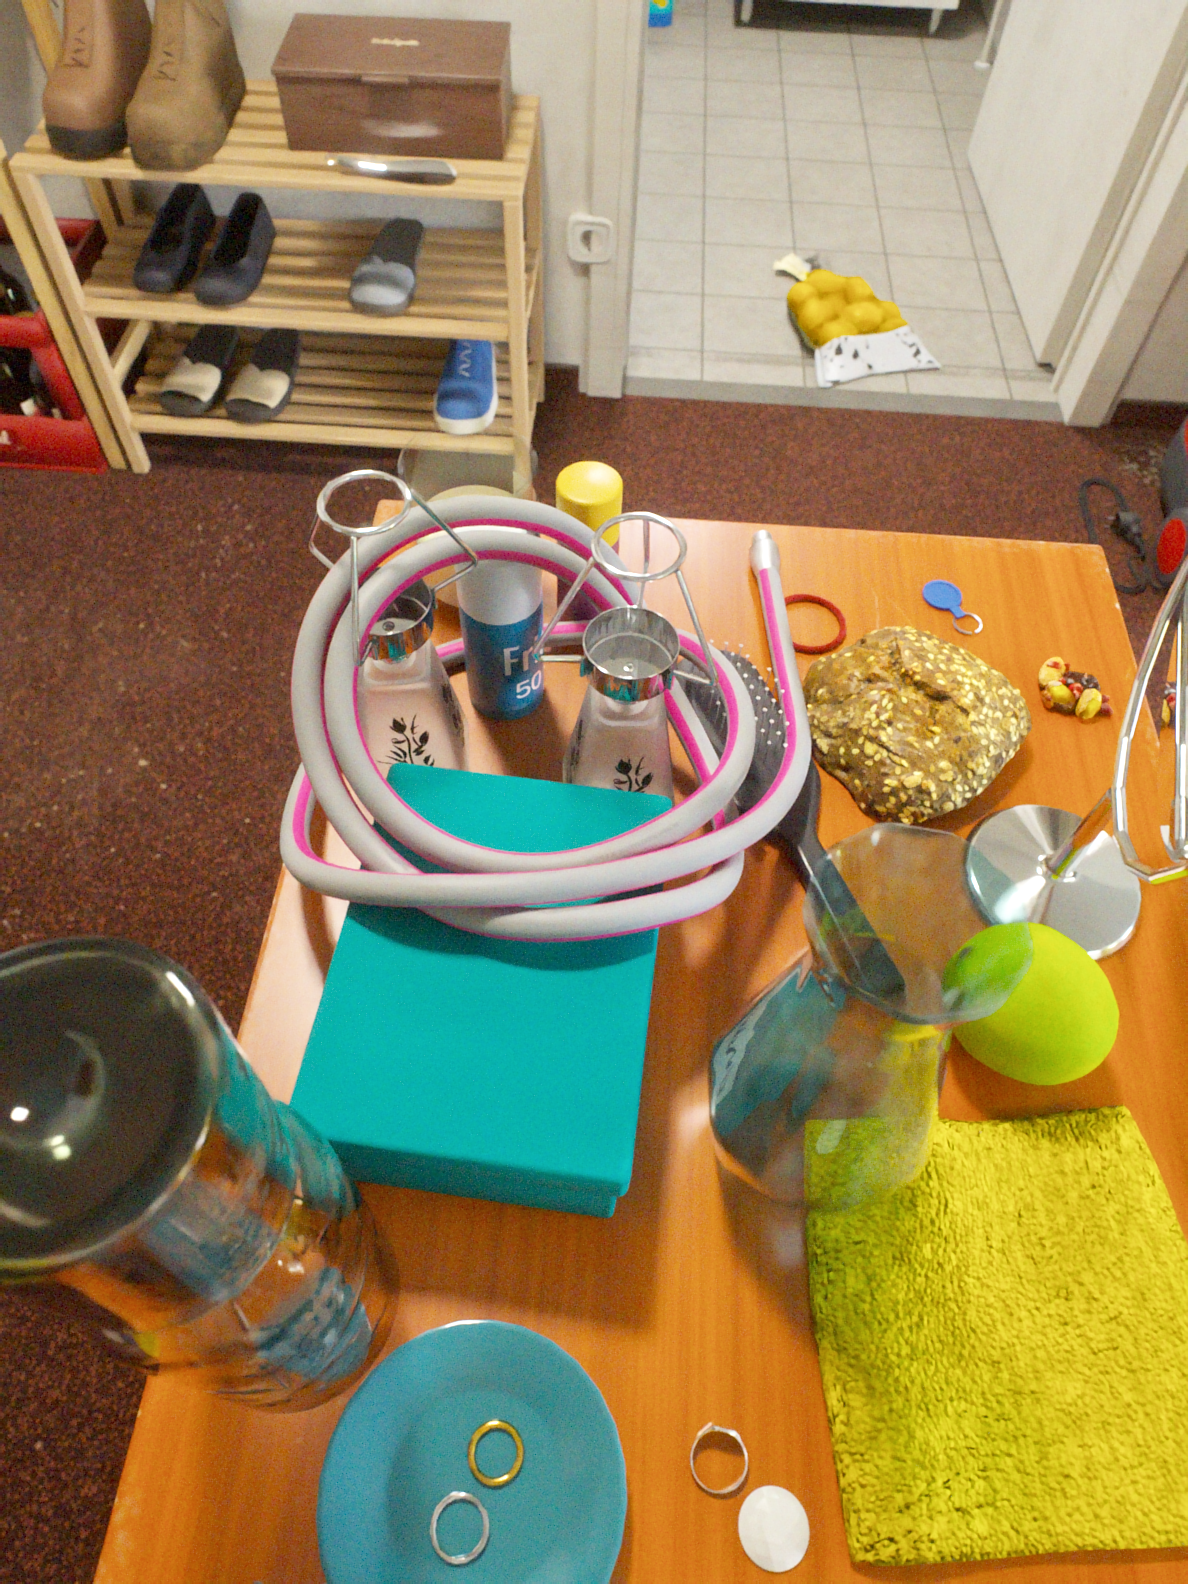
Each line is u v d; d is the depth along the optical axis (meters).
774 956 0.505
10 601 1.699
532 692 0.569
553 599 0.632
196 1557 0.371
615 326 1.908
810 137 2.629
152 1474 0.384
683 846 0.441
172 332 1.945
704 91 2.755
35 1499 1.038
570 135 1.659
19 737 1.550
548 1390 0.393
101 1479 1.048
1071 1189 0.441
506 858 0.431
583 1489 0.377
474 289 1.676
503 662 0.539
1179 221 1.694
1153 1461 0.387
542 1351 0.394
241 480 1.873
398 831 0.431
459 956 0.422
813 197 2.467
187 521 1.811
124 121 1.463
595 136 1.647
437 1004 0.410
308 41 1.441
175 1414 0.395
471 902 0.408
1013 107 2.288
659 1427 0.396
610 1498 0.370
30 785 1.503
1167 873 0.380
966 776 0.537
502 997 0.412
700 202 2.442
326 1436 0.392
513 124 1.557
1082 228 1.931
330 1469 0.371
